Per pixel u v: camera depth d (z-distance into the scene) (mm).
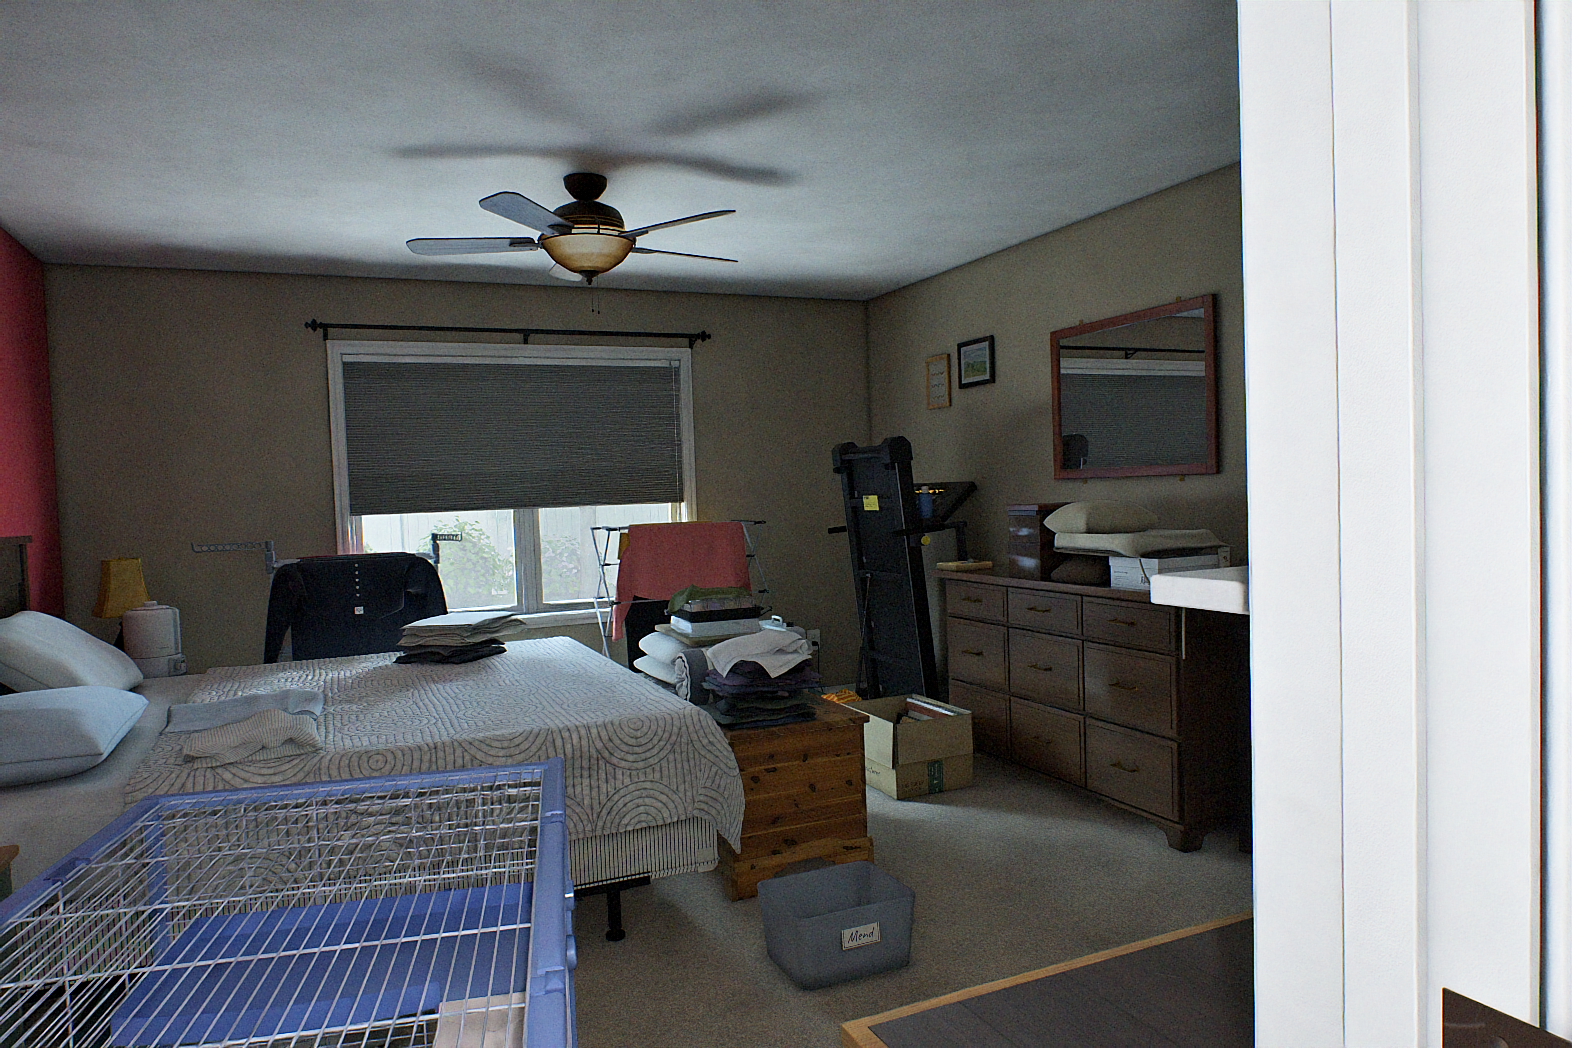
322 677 3863
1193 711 3554
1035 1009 1093
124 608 4482
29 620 3354
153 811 1330
